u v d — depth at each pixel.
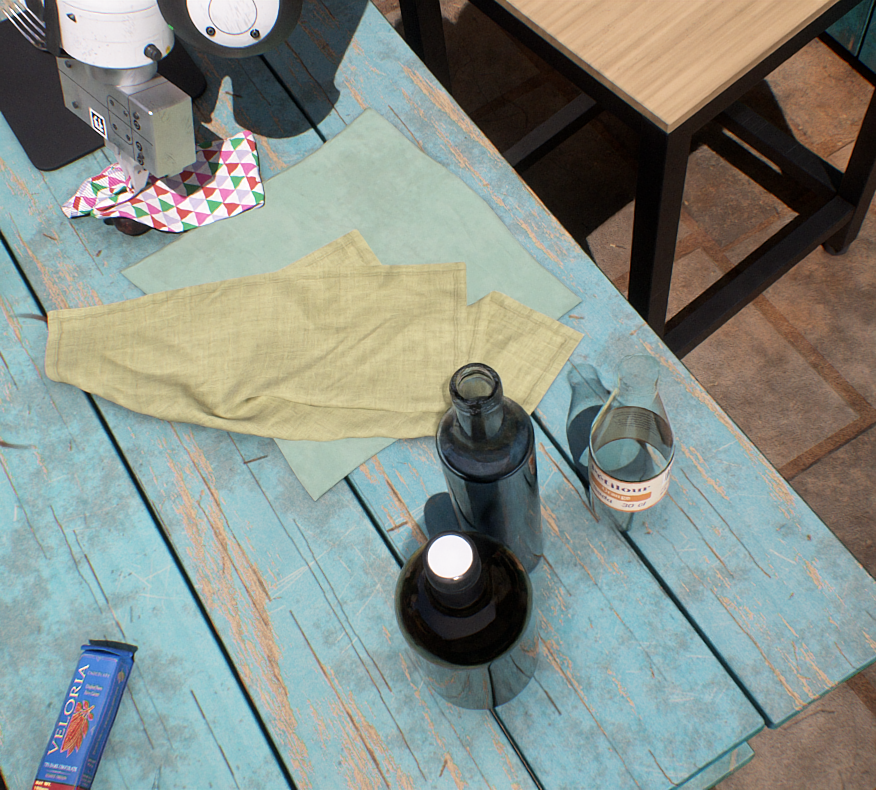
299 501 0.895
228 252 1.017
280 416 0.918
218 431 0.933
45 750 0.806
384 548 0.869
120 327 0.991
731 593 0.825
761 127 1.745
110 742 0.823
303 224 1.023
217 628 0.854
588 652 0.815
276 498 0.898
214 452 0.924
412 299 0.969
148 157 0.939
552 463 0.887
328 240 1.012
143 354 0.973
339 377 0.932
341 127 1.075
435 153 1.048
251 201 1.030
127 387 0.952
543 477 0.882
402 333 0.944
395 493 0.889
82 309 1.002
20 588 0.886
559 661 0.814
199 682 0.835
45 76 1.137
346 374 0.933
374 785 0.788
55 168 1.082
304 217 1.027
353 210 1.025
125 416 0.949
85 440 0.942
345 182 1.041
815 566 0.828
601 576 0.840
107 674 0.823
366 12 1.141
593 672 0.808
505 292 0.966
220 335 0.972
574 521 0.862
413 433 0.905
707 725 0.784
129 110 0.922
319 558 0.871
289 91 1.106
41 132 1.103
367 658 0.830
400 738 0.801
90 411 0.955
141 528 0.899
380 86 1.093
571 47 1.137
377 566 0.862
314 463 0.907
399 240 1.004
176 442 0.932
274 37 0.810
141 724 0.826
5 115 1.117
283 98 1.098
